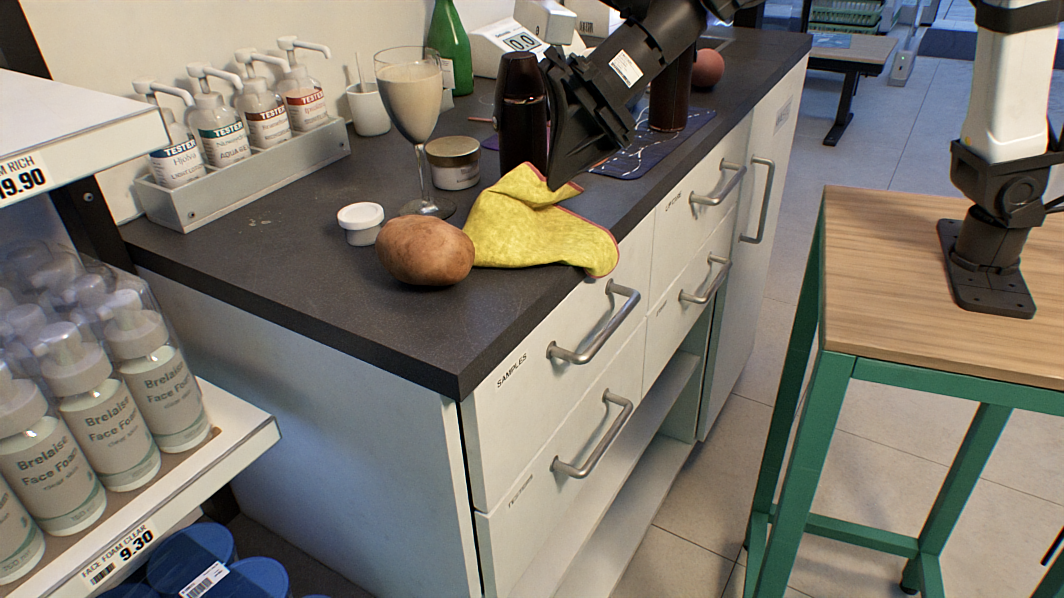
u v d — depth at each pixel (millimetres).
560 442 759
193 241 717
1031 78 634
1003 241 728
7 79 567
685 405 1492
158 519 578
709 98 1046
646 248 832
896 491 1537
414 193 797
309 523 856
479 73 1177
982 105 665
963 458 1116
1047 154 662
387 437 633
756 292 1615
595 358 783
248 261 678
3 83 557
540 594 970
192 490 600
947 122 3424
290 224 742
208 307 696
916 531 1449
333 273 653
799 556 1408
